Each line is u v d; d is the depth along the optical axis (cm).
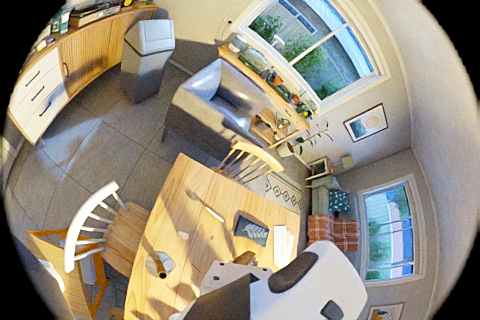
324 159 253.1
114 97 97.3
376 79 107.6
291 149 231.8
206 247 49.6
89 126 76.5
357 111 157.4
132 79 87.2
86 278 31.3
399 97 106.1
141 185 99.8
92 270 38.8
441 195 59.8
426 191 103.8
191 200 53.0
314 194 235.8
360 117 161.9
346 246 174.5
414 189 128.2
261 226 68.5
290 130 226.2
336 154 242.7
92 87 79.3
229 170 163.3
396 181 166.6
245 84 117.6
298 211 223.2
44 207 30.6
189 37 123.0
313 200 231.2
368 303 96.0
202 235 50.6
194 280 41.2
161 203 45.2
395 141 164.9
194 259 44.9
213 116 82.1
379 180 200.6
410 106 103.0
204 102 77.0
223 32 116.5
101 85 87.1
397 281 80.2
